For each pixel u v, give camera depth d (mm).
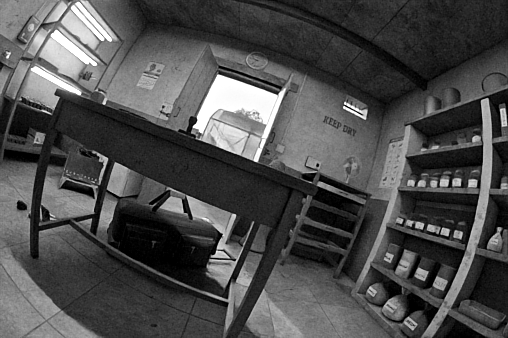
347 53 1974
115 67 2341
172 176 505
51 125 479
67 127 495
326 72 2537
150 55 2444
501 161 576
